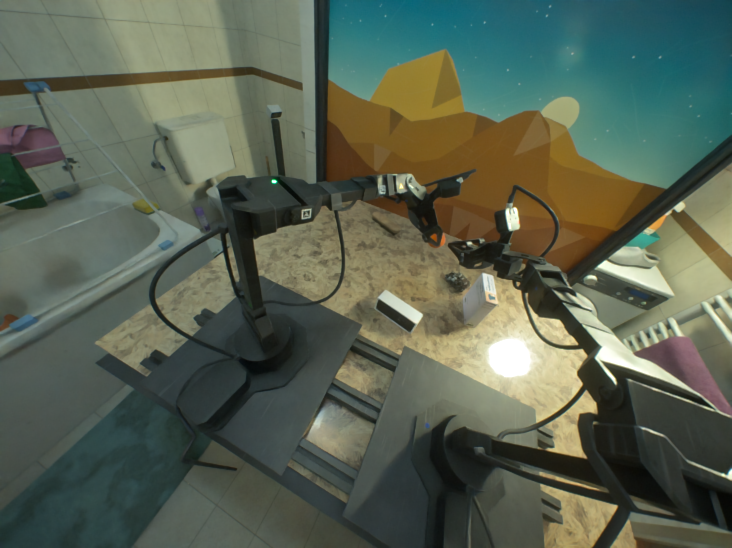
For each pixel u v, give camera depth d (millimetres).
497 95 780
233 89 1788
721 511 175
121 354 595
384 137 1009
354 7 785
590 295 1216
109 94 1232
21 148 906
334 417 578
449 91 824
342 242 433
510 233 496
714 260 1007
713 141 662
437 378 637
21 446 915
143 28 1244
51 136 959
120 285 978
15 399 841
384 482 477
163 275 1139
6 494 914
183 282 760
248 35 1708
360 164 1133
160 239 1137
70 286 1320
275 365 554
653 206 779
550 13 635
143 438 1075
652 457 174
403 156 1028
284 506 1010
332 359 625
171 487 987
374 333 748
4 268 1111
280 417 521
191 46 1455
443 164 983
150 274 1081
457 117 862
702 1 541
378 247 1030
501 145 862
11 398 830
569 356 810
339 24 829
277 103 1943
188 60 1470
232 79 1752
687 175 713
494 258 524
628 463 194
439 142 937
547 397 699
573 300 350
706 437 189
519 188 464
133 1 1176
